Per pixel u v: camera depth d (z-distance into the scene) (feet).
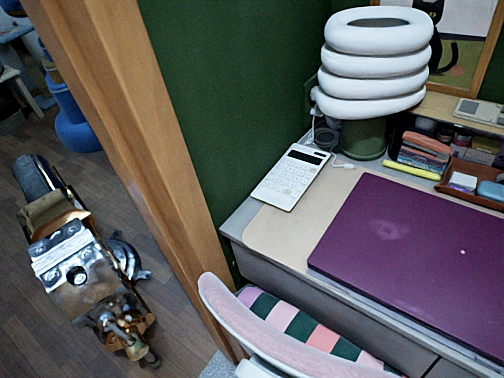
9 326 4.782
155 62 1.373
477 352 1.551
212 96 1.794
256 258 2.274
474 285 1.712
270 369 1.857
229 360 4.065
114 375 4.152
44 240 3.423
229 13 1.671
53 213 4.202
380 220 2.060
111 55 1.211
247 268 2.502
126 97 1.336
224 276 2.537
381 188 2.224
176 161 1.683
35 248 3.367
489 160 2.279
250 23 1.823
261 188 2.483
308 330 2.132
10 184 7.082
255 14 1.829
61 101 6.880
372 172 2.489
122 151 1.648
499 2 1.813
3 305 5.038
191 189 1.856
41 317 4.826
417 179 2.398
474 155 2.321
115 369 4.202
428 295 1.715
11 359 4.438
